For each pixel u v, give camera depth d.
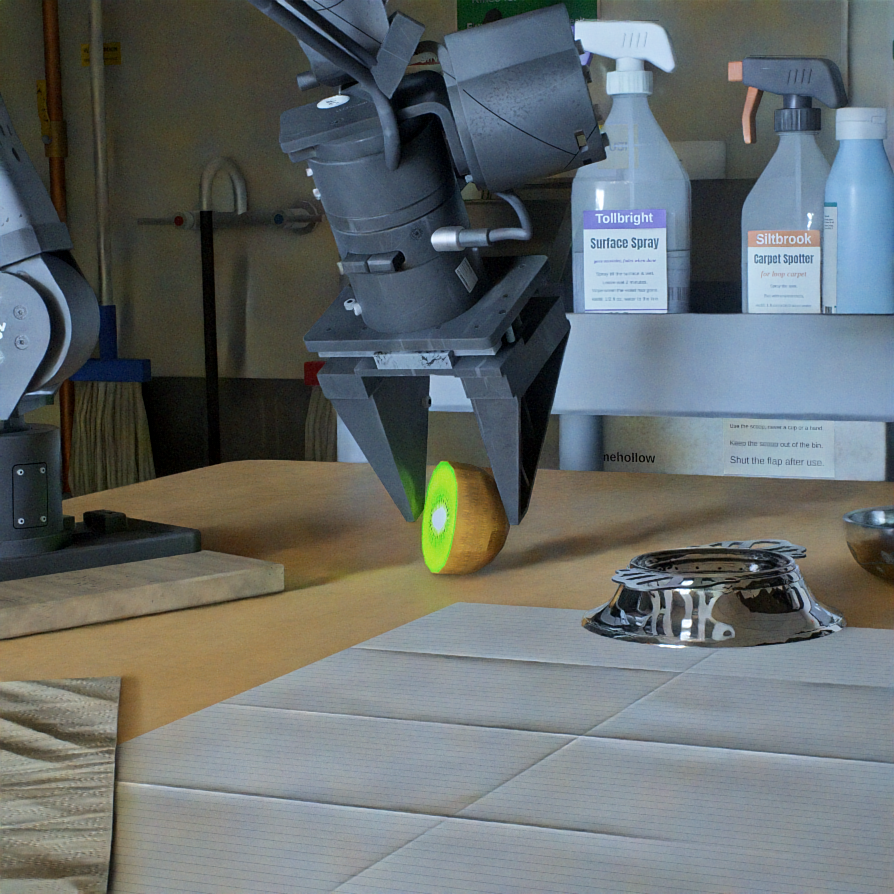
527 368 1.030
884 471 2.853
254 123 3.891
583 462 1.979
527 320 1.039
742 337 1.463
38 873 0.610
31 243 0.995
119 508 1.336
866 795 0.672
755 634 0.890
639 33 1.825
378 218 0.994
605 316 1.502
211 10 3.902
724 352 1.469
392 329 1.027
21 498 1.017
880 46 3.412
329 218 1.013
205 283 3.772
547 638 0.916
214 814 0.668
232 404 3.964
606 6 3.592
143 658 0.902
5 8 4.084
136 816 0.668
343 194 0.992
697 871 0.602
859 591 1.012
